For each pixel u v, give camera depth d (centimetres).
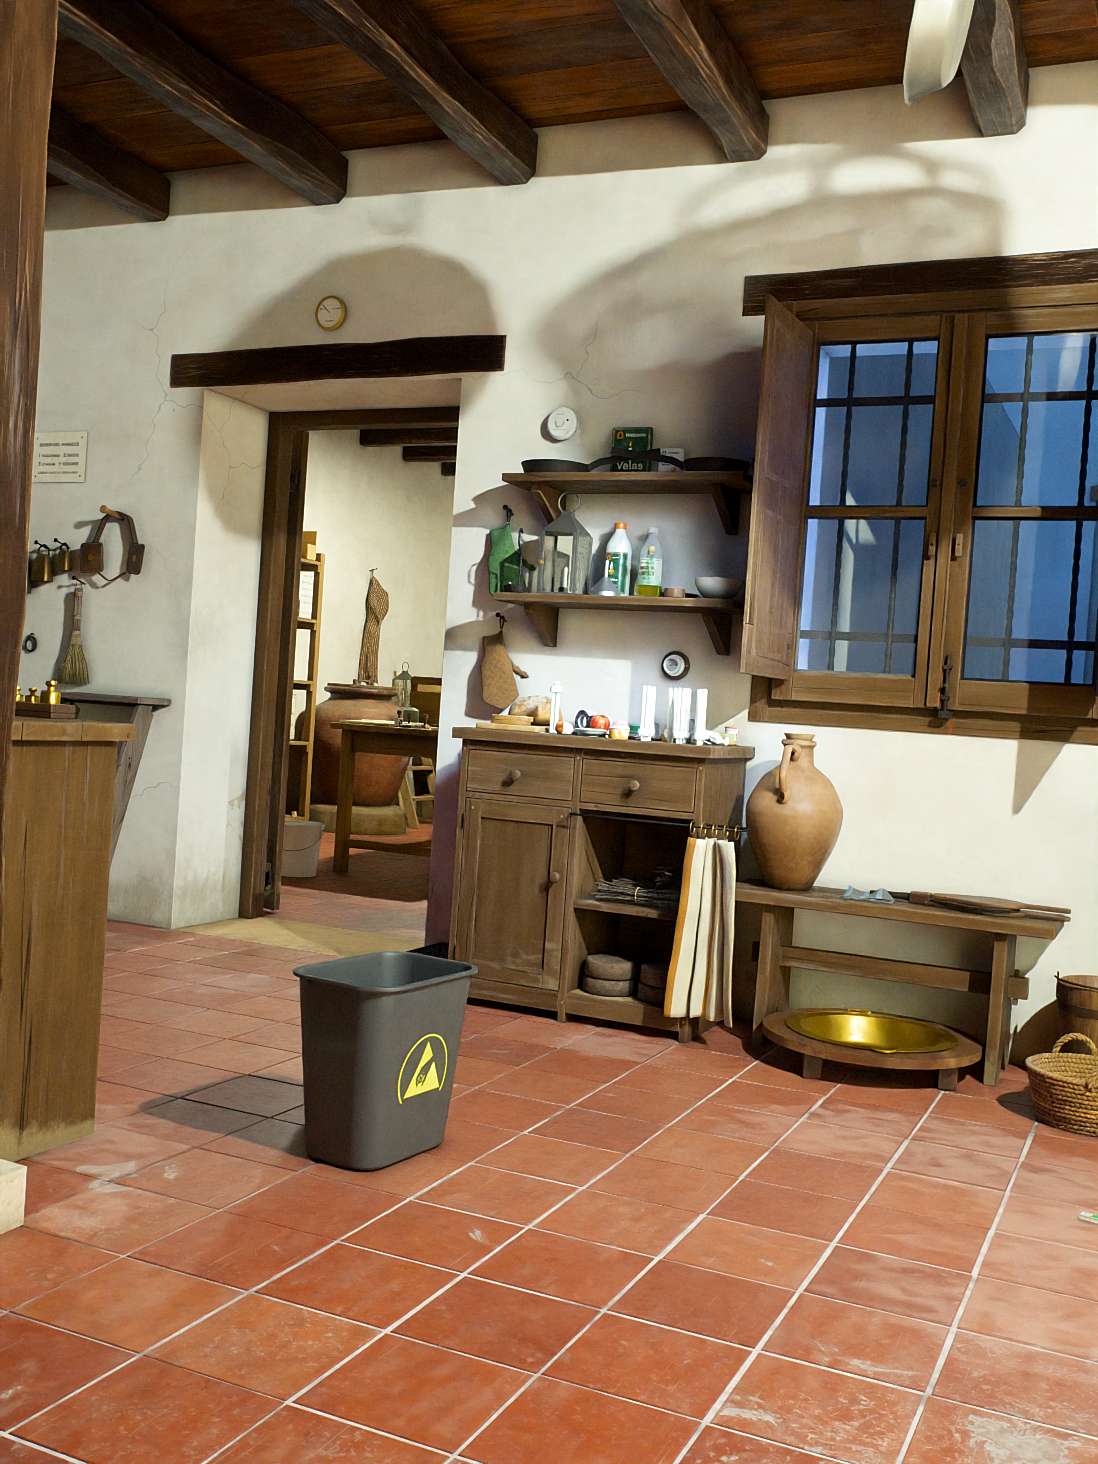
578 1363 203.0
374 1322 211.9
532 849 426.1
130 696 529.9
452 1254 239.7
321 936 539.9
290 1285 222.9
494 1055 376.3
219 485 541.3
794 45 402.7
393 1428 181.6
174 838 533.6
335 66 436.4
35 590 563.8
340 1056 276.8
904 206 421.7
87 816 281.4
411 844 742.2
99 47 392.7
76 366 556.0
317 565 917.4
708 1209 270.5
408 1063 281.4
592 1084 354.1
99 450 550.8
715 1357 207.8
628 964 419.8
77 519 555.1
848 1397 198.2
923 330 415.3
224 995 426.9
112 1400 183.8
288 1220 250.1
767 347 391.8
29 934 269.4
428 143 490.0
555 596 439.8
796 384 415.5
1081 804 399.8
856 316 427.0
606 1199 271.7
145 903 539.3
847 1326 221.6
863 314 425.4
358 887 682.4
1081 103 401.1
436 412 534.5
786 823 404.1
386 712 944.1
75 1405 181.9
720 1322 219.9
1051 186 404.4
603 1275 235.1
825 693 426.7
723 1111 337.5
